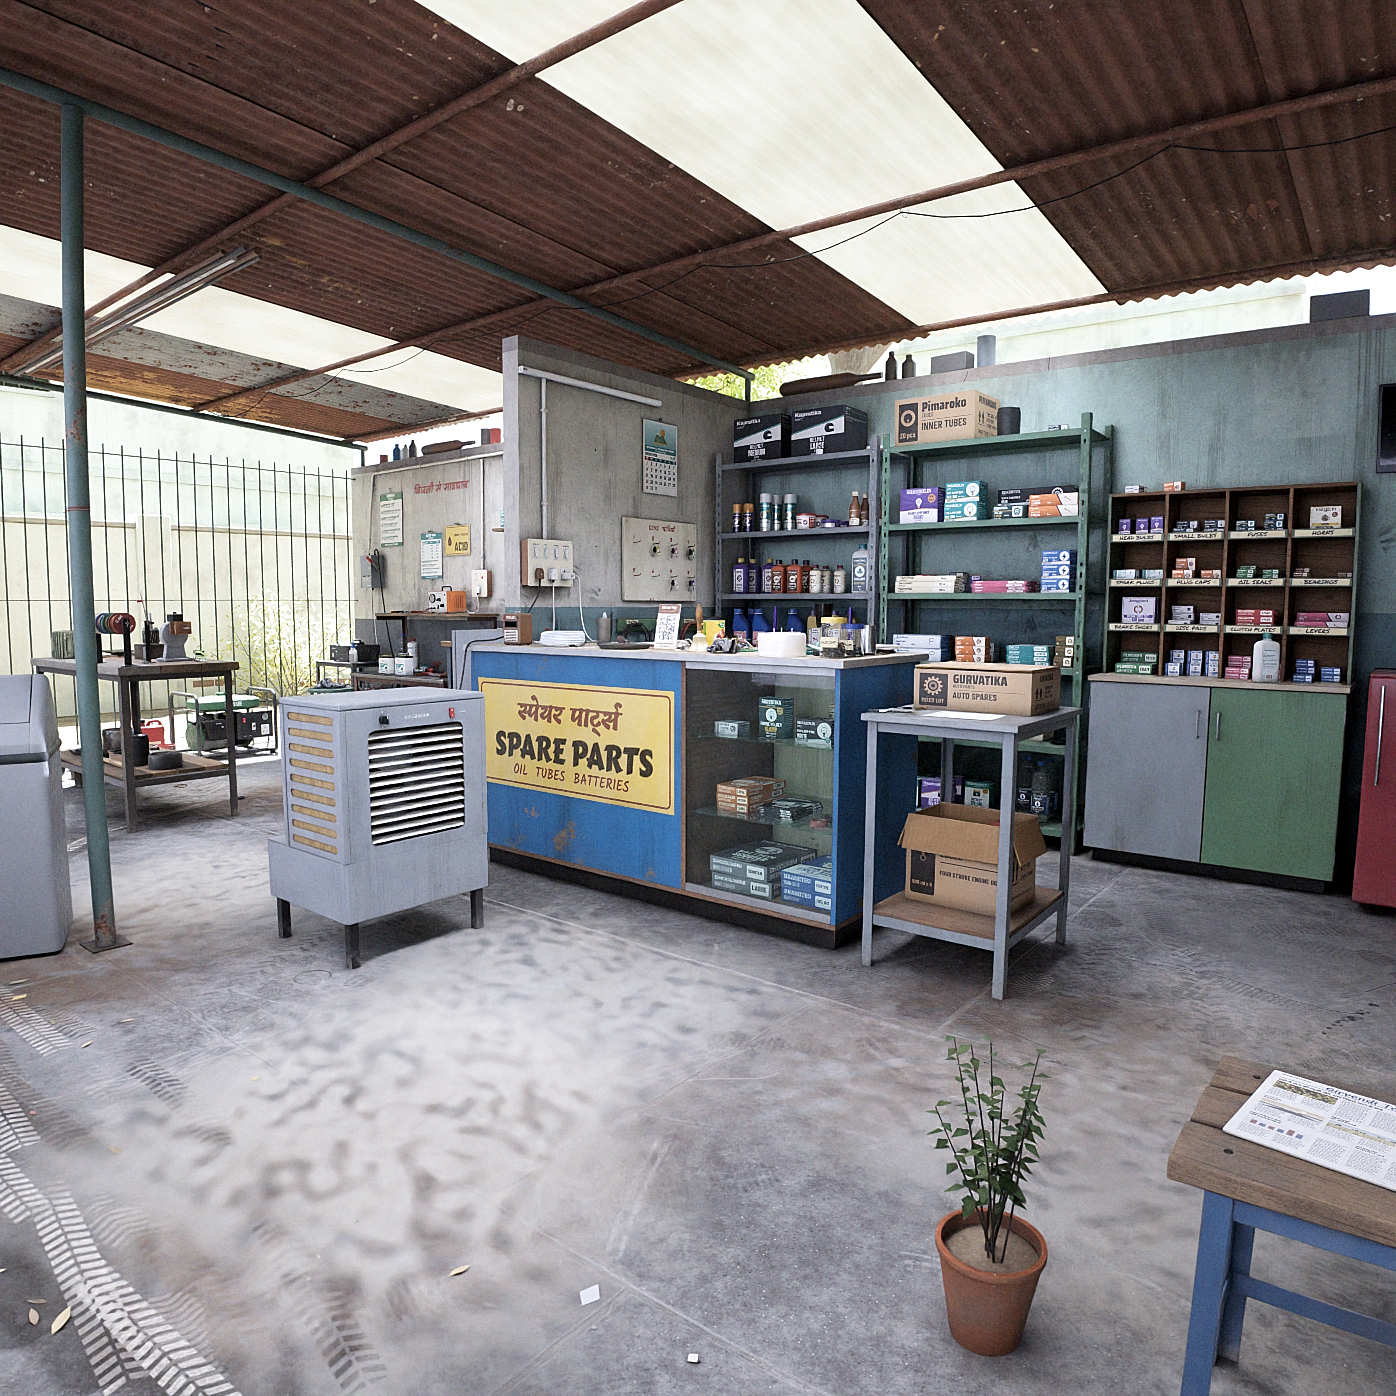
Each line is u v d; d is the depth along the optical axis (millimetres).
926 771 4793
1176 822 3684
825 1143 1844
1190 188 3113
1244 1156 1011
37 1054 2145
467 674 4439
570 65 2583
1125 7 2220
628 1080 2097
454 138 3002
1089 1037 2294
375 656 7457
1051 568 4013
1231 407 3805
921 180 3165
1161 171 3014
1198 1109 1114
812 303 4407
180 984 2587
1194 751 3624
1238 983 2609
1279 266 3592
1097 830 3880
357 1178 1710
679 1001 2528
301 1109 1947
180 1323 1327
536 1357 1291
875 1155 1801
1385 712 3095
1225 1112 1105
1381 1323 1138
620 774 3347
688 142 2991
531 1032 2334
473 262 3791
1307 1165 988
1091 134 2803
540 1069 2144
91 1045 2202
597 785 3422
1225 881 3604
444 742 3127
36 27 2367
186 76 2622
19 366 5146
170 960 2763
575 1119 1931
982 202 3278
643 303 4439
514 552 4066
